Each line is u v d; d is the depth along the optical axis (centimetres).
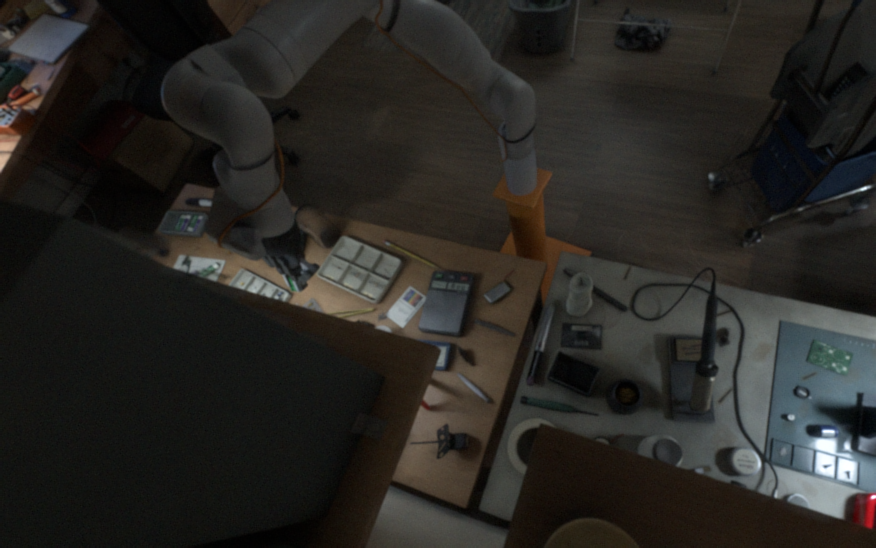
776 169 144.8
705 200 171.9
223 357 22.3
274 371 26.2
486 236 181.7
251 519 27.8
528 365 82.5
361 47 238.4
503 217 183.8
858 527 31.1
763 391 74.4
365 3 51.4
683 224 169.6
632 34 203.0
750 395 74.5
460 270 90.1
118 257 16.4
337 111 223.0
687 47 202.0
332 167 209.5
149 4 136.6
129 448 18.8
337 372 32.9
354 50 238.4
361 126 216.5
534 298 85.2
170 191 220.9
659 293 83.7
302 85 234.6
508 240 177.8
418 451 77.9
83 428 16.8
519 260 88.8
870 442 68.0
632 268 86.4
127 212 220.3
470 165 196.7
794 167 136.3
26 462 15.3
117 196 225.7
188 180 221.8
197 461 22.4
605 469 35.1
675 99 192.2
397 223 191.3
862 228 157.9
